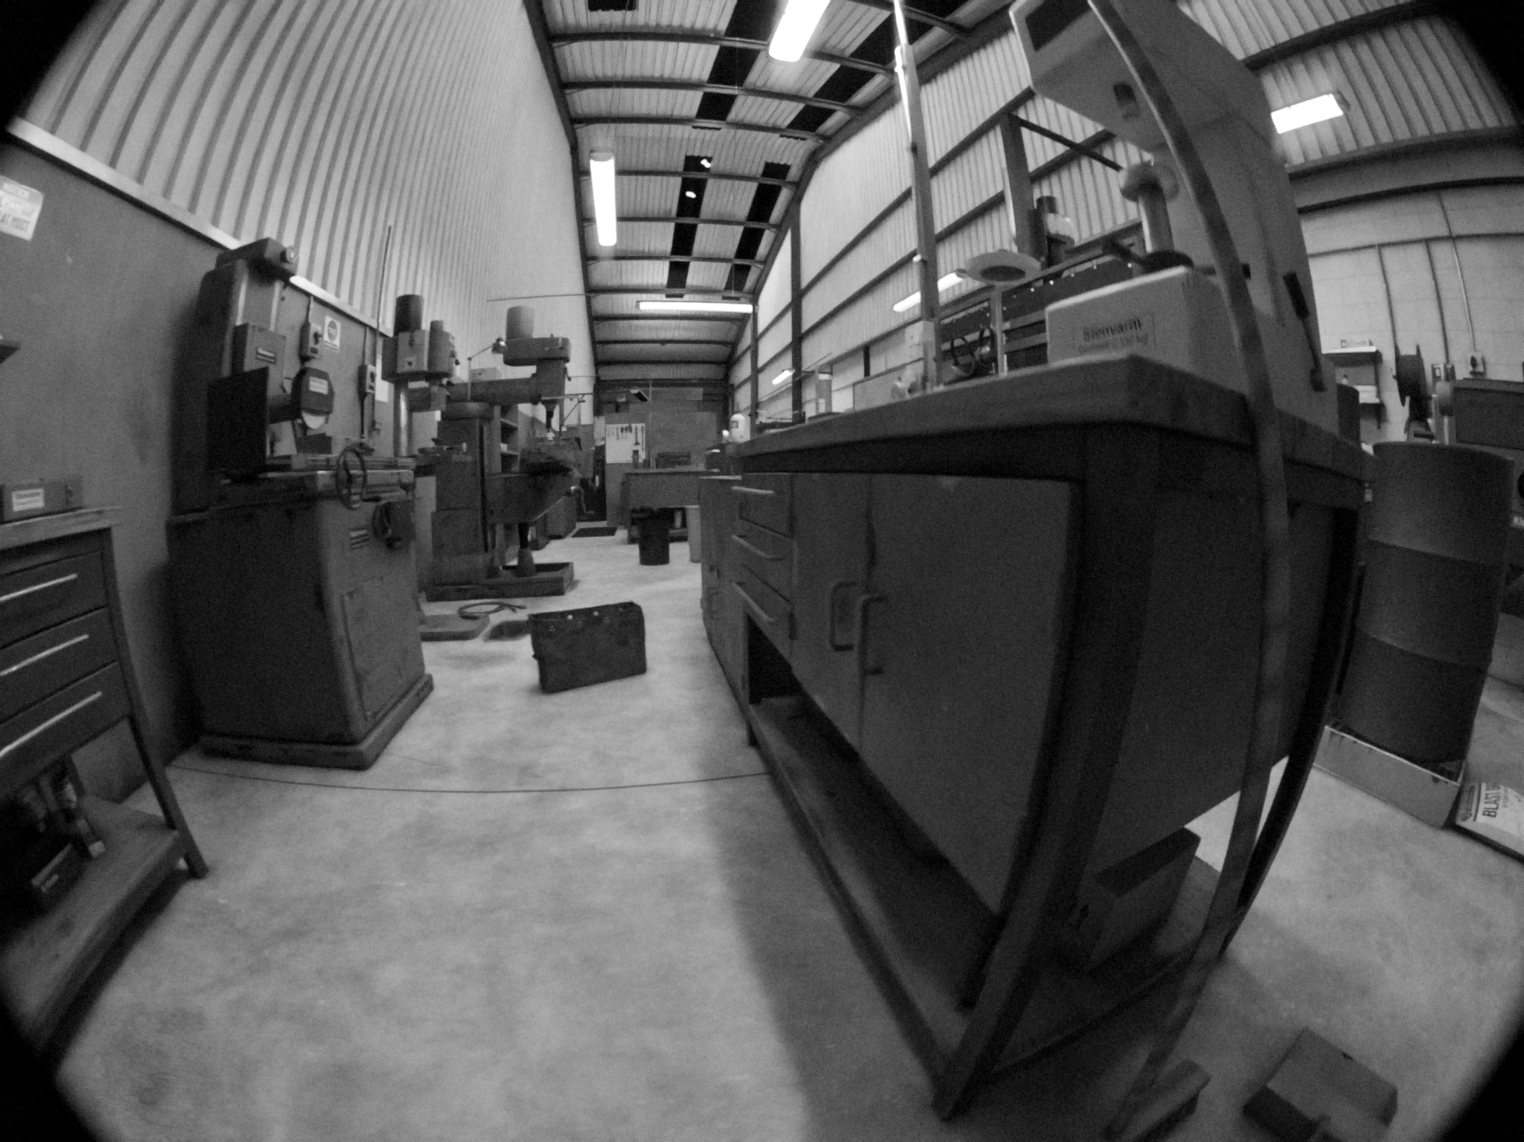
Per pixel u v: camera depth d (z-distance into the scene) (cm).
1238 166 38.8
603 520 936.2
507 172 516.3
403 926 73.4
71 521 38.2
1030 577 37.8
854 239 944.3
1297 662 49.1
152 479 97.0
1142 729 39.8
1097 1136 30.4
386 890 81.6
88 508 66.9
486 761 140.4
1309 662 50.7
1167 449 30.0
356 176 201.7
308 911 68.1
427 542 383.9
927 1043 50.7
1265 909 63.7
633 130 954.3
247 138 97.9
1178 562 37.4
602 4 438.9
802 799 107.3
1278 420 31.2
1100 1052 48.8
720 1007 67.6
